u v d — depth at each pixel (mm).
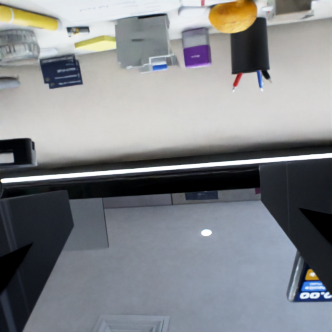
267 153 625
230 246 2939
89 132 707
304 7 359
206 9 404
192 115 658
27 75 684
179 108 658
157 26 398
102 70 656
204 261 2741
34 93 696
